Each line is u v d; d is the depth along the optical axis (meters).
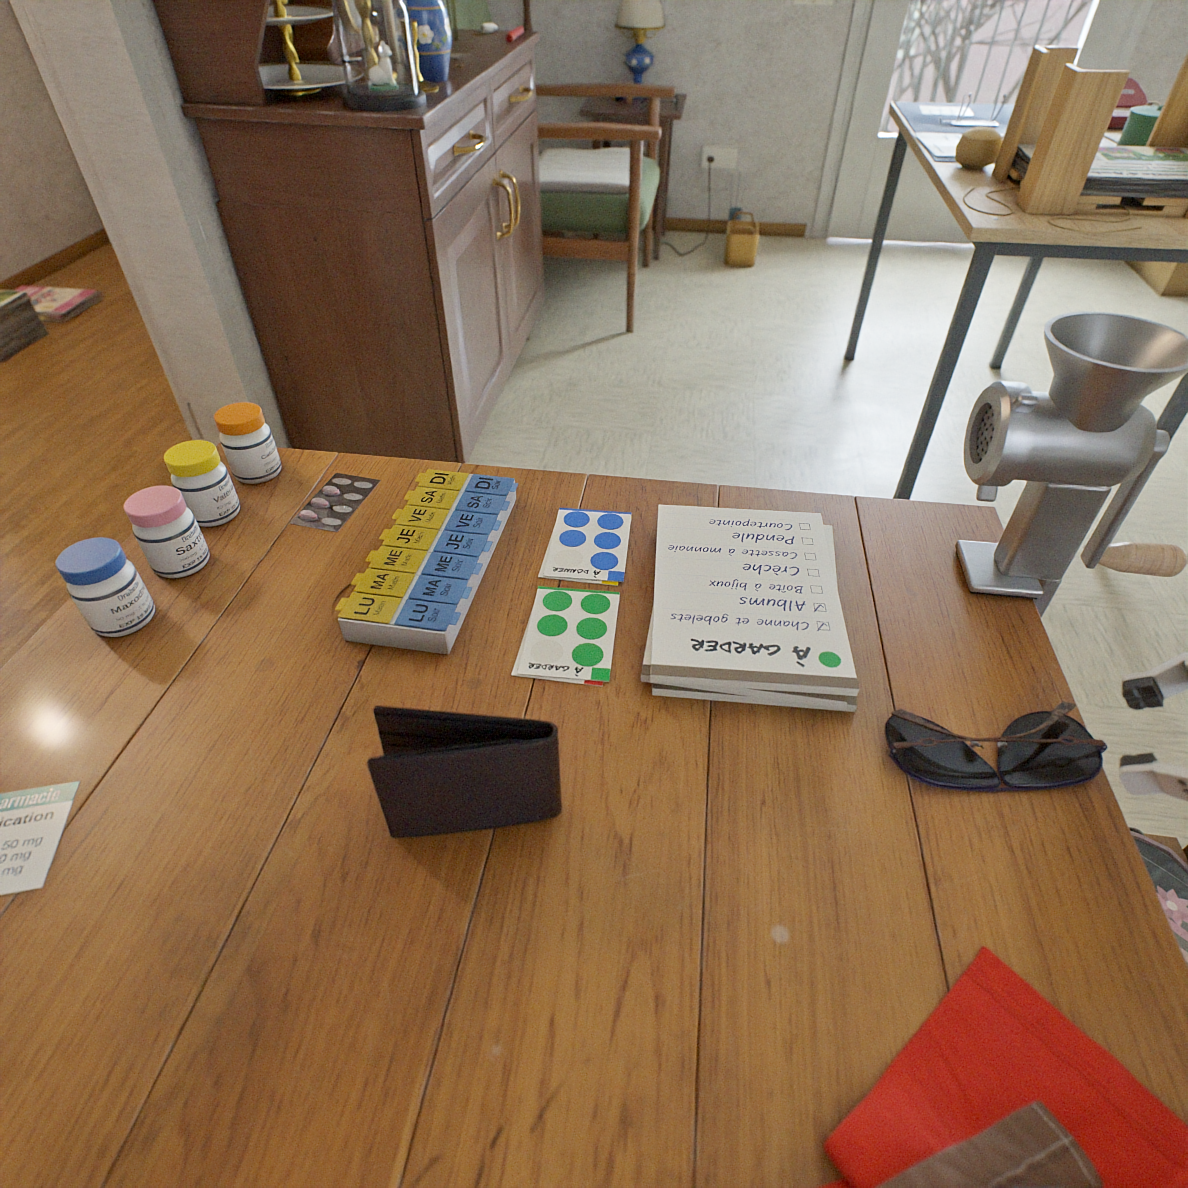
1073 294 3.084
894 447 2.237
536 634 0.611
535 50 3.247
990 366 2.605
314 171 1.503
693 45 3.162
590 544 0.696
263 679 0.579
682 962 0.428
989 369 2.604
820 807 0.501
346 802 0.501
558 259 3.353
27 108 2.990
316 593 0.650
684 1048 0.397
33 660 0.592
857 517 0.735
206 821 0.491
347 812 0.496
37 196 3.062
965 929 0.444
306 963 0.427
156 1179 0.357
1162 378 0.501
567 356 2.660
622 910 0.450
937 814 0.498
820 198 3.459
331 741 0.537
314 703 0.562
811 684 0.547
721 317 2.911
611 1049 0.396
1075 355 0.513
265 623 0.623
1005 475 0.570
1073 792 0.512
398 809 0.460
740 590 0.621
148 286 1.588
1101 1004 0.415
